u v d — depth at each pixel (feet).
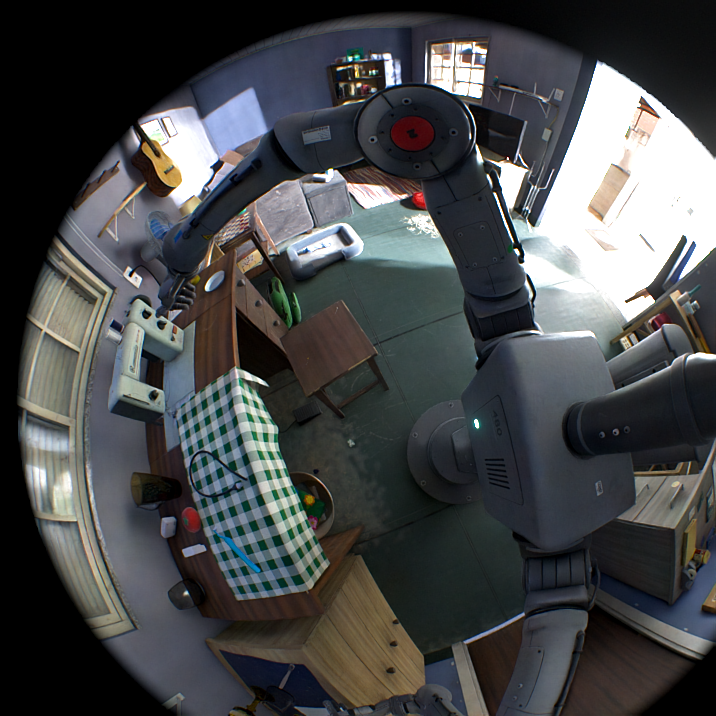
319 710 0.705
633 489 0.651
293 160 0.366
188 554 1.102
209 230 0.536
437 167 0.397
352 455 3.913
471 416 1.357
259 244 3.550
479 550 3.472
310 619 1.512
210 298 1.881
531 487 0.727
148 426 1.530
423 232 5.251
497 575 3.329
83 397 0.711
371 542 3.541
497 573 3.340
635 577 1.799
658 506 1.768
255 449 1.499
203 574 1.196
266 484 1.443
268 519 1.355
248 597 1.178
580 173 3.263
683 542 1.116
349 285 4.800
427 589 3.304
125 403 0.878
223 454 1.474
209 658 0.721
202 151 2.483
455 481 3.350
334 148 0.362
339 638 1.470
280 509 1.461
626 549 2.080
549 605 0.583
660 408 0.321
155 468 1.423
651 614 1.062
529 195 4.758
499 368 0.855
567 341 0.809
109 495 0.797
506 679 1.628
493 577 3.322
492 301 0.880
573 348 0.801
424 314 4.569
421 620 3.124
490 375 0.959
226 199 0.433
